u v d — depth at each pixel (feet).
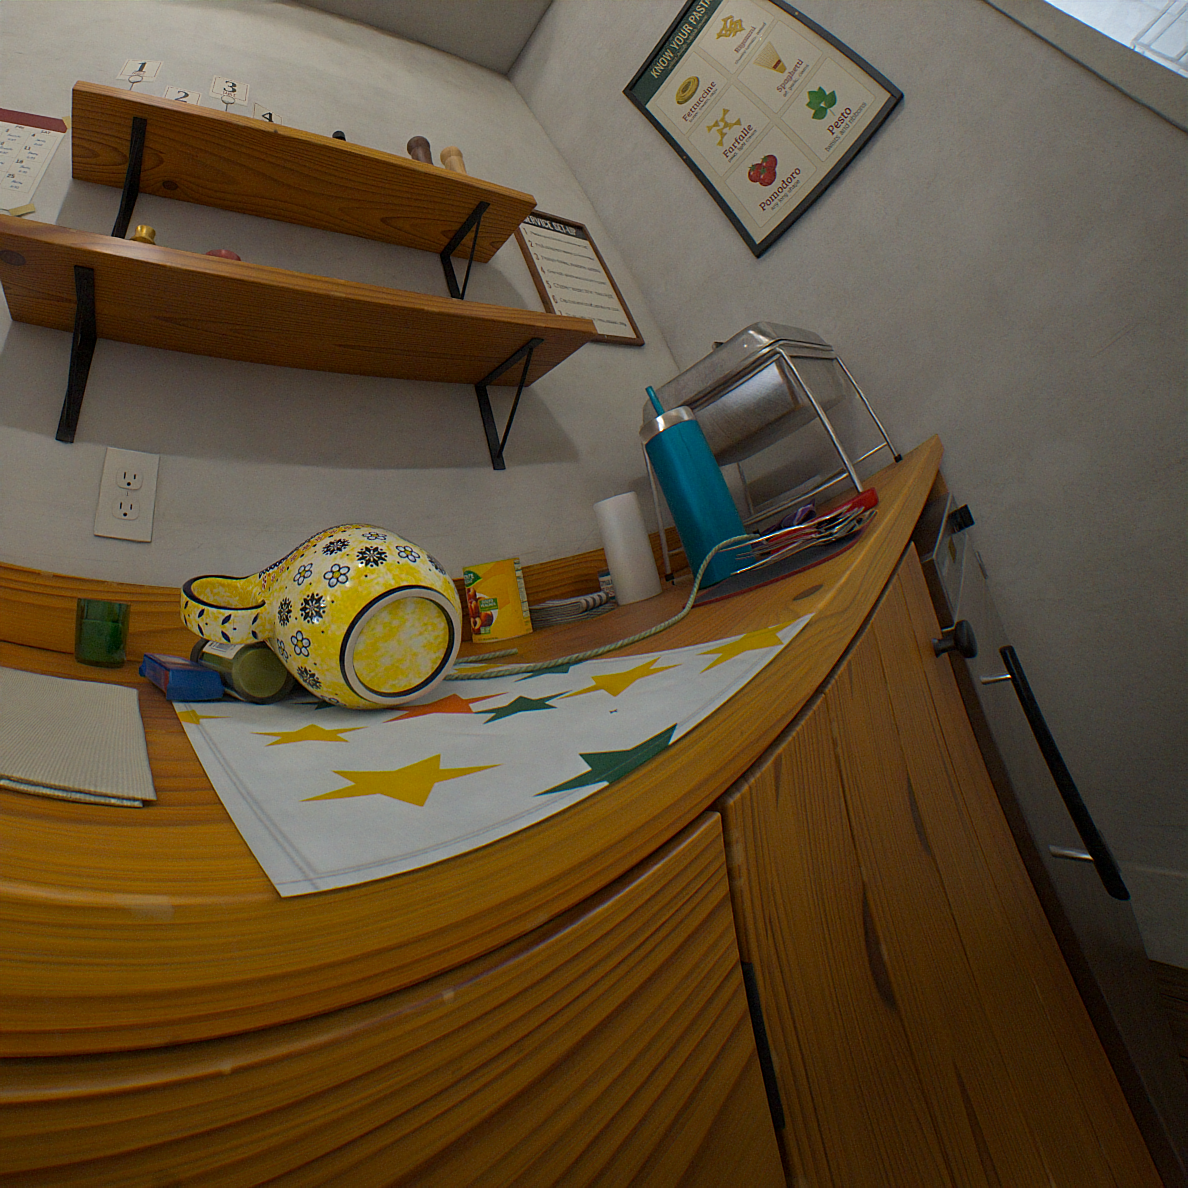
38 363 1.923
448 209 3.049
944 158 1.428
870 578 0.406
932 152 1.521
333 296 1.927
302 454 2.074
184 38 4.350
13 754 0.260
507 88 6.531
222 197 2.889
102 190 2.739
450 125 4.914
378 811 0.243
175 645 1.307
